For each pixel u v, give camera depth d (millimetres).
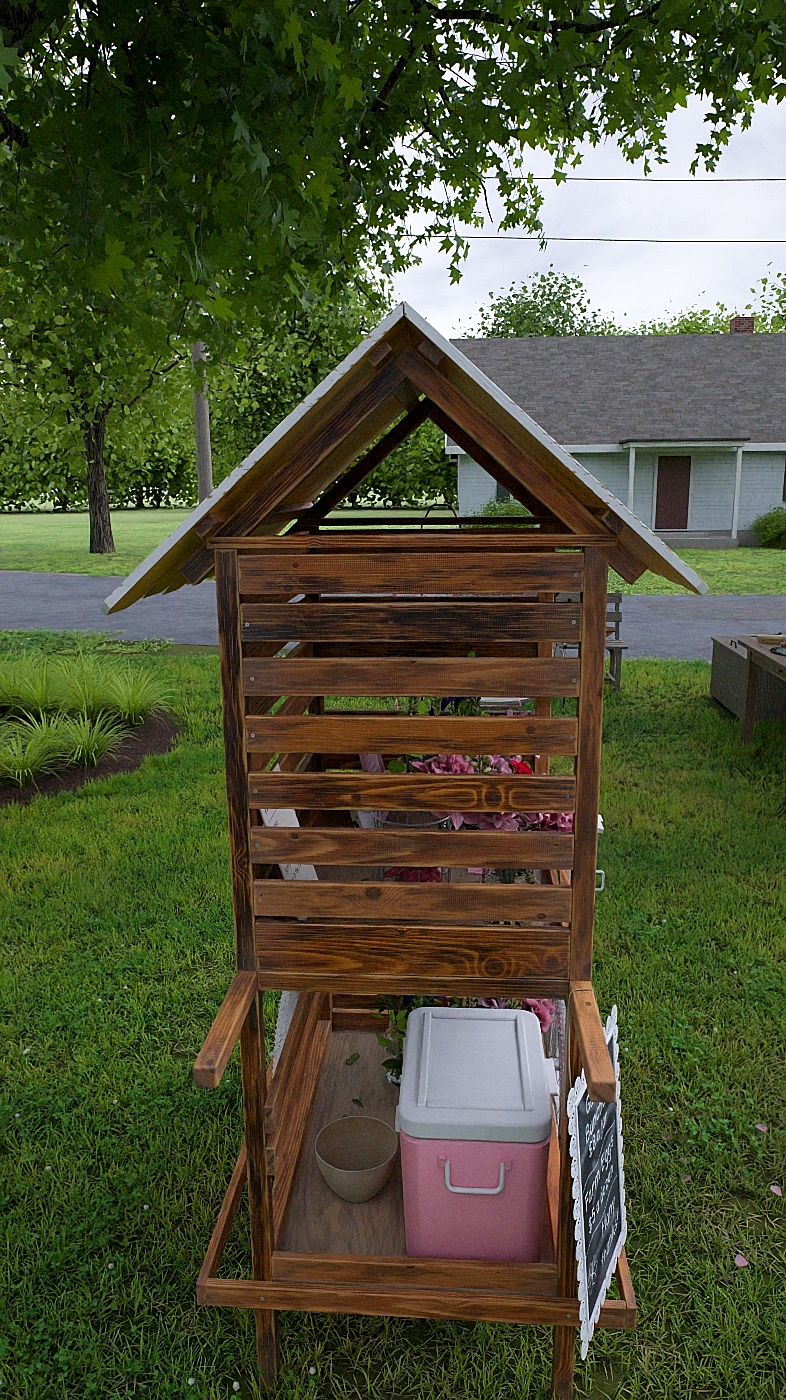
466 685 1536
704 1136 2565
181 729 7147
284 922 1663
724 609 13485
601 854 4617
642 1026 3180
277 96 4037
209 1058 1428
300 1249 1904
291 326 47444
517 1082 1875
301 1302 1816
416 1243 1848
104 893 4235
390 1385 1904
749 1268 2180
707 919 3898
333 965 1668
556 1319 1779
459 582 1499
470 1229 1824
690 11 4951
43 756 6155
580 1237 1629
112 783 5782
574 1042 1666
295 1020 2025
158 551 1453
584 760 1549
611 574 18761
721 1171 2502
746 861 4492
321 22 3939
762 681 6960
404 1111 1793
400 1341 2012
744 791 5507
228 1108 2781
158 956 3691
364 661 1540
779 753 6271
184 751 6472
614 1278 2167
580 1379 1920
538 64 6923
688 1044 3029
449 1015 2104
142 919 3948
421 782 1579
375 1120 2116
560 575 1485
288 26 3549
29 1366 1906
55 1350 1996
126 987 3364
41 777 5893
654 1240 2275
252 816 1641
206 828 5012
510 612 1504
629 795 5476
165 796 5563
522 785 1567
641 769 5934
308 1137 2235
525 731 1546
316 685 1555
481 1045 2001
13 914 4042
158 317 23909
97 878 4368
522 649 2401
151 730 7010
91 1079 2902
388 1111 2326
